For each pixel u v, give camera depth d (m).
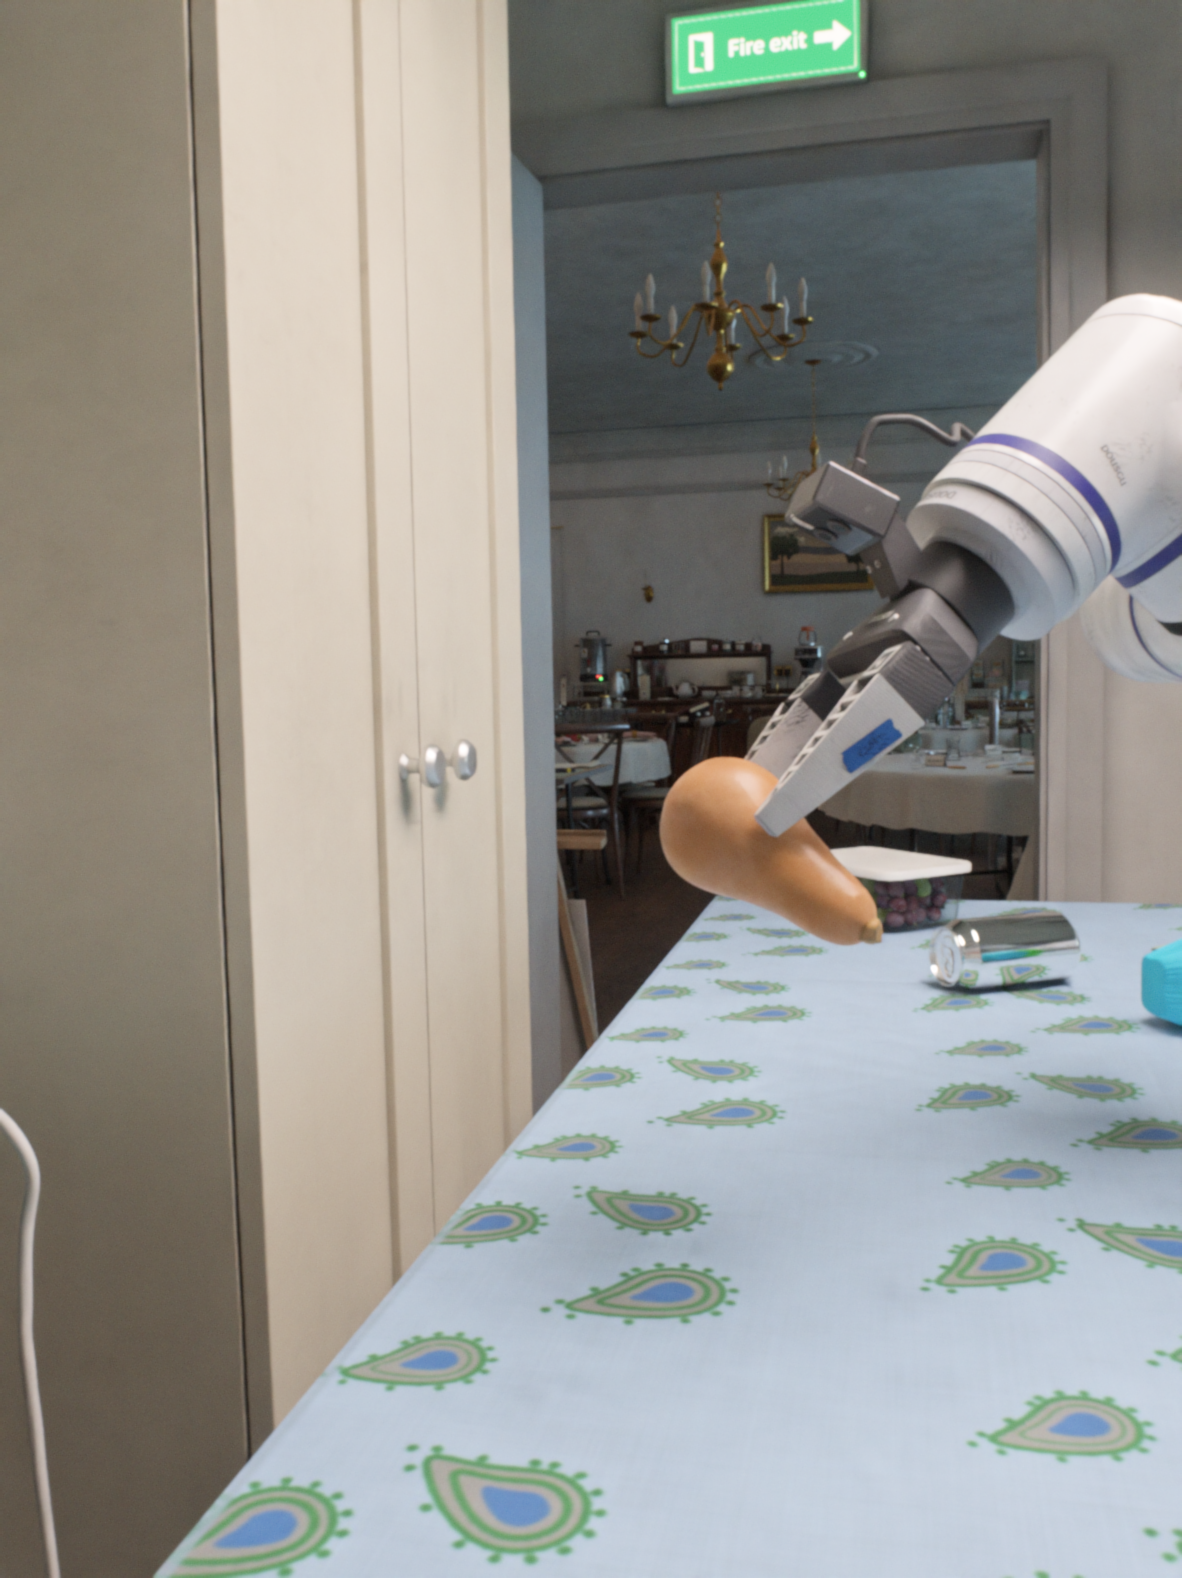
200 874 0.795
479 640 1.217
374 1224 0.986
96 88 0.769
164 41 0.756
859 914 0.603
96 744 0.805
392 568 0.998
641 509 11.351
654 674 11.385
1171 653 0.746
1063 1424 0.506
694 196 5.750
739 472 11.122
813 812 10.631
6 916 0.832
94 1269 0.838
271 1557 0.437
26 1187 0.681
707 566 11.255
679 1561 0.432
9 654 0.815
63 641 0.805
